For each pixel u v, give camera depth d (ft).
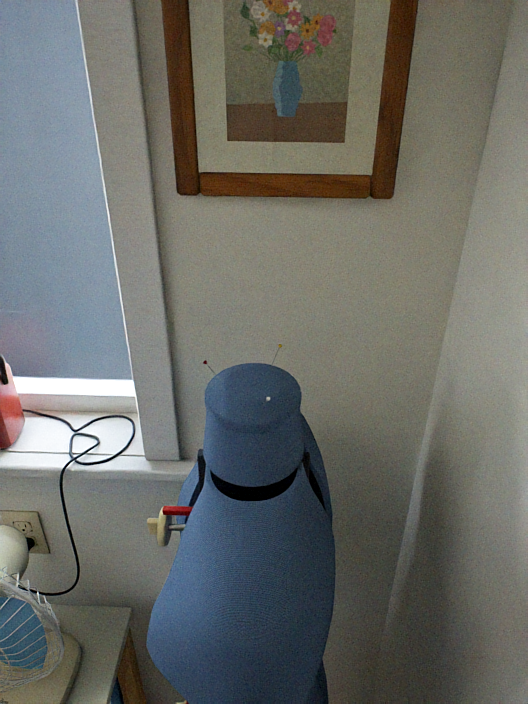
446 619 2.389
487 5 1.846
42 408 3.309
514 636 1.703
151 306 2.448
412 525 3.043
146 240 2.284
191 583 1.671
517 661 1.677
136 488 3.073
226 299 2.470
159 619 1.844
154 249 2.304
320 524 1.842
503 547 1.804
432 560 2.630
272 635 1.520
